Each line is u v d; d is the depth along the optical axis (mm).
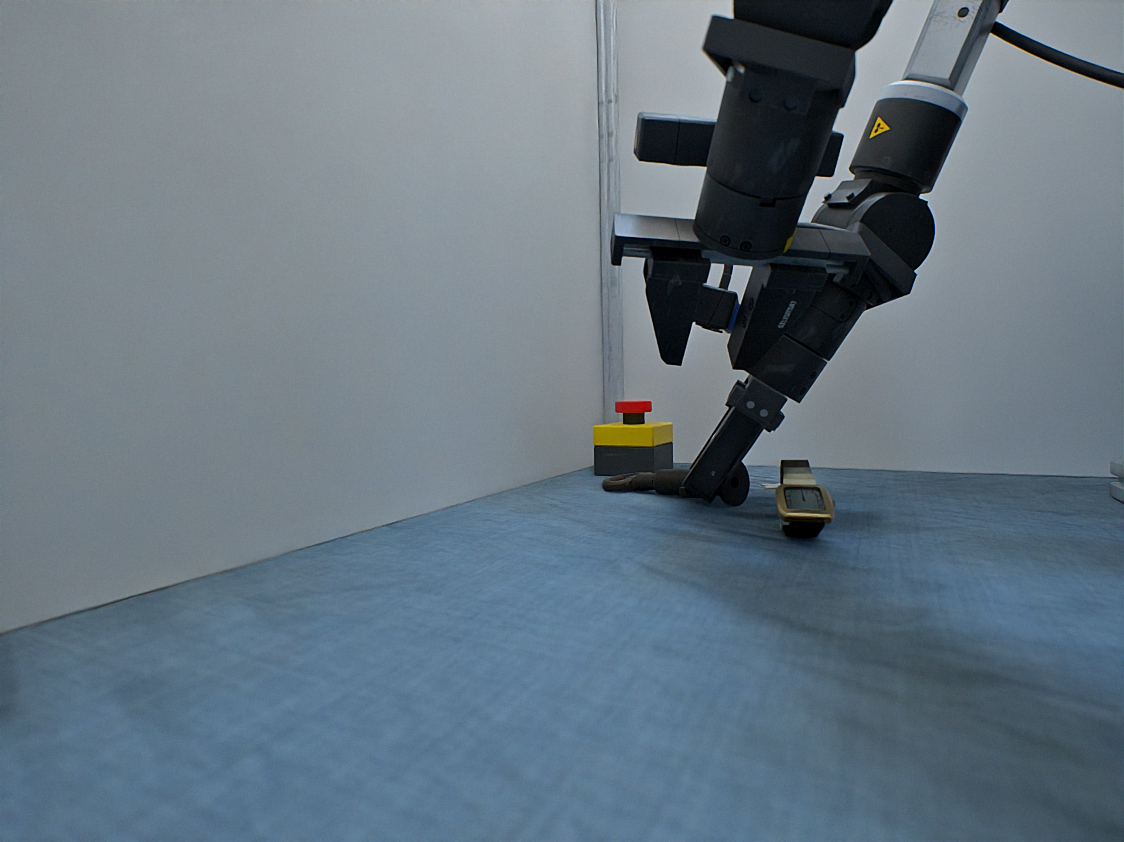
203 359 329
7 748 169
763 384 419
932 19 406
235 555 346
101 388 285
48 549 266
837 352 690
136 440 299
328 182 404
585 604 278
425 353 490
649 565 337
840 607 267
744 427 462
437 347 503
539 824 137
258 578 326
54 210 268
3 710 190
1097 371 587
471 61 543
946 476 621
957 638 231
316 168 395
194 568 325
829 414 696
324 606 282
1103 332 583
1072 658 211
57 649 236
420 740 172
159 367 309
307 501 389
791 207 333
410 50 473
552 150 675
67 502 273
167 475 312
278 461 371
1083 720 172
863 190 427
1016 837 128
